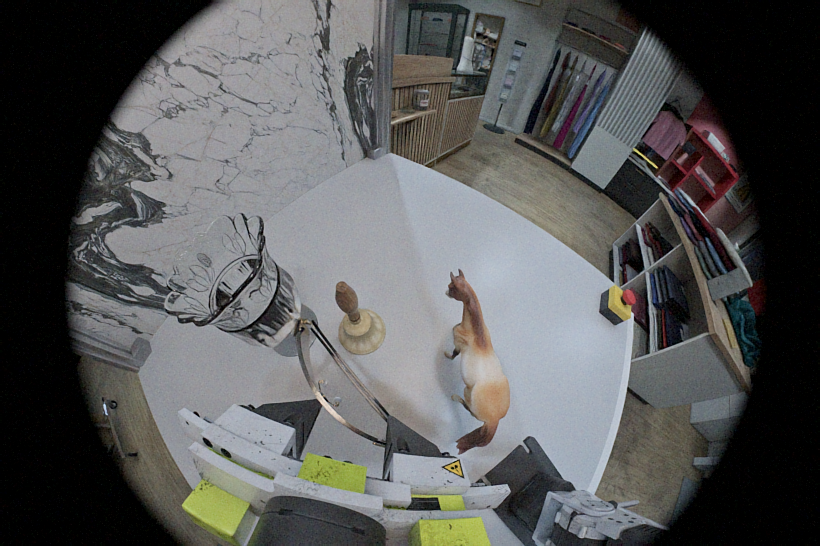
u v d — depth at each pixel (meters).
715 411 0.588
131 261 0.184
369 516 0.054
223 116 0.218
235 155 0.288
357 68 0.358
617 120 1.539
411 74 0.941
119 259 0.158
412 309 0.375
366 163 0.600
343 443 0.257
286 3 0.133
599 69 1.379
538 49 1.664
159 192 0.190
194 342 0.287
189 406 0.227
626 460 0.758
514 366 0.338
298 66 0.257
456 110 1.604
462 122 1.830
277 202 0.452
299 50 0.231
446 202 0.530
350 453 0.250
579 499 0.139
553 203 1.951
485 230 0.492
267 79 0.233
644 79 0.914
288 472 0.063
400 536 0.058
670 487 0.540
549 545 0.105
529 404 0.306
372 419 0.280
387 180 0.558
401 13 1.782
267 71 0.221
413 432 0.133
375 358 0.327
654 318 0.804
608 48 1.053
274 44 0.187
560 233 1.706
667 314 0.722
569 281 0.446
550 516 0.149
